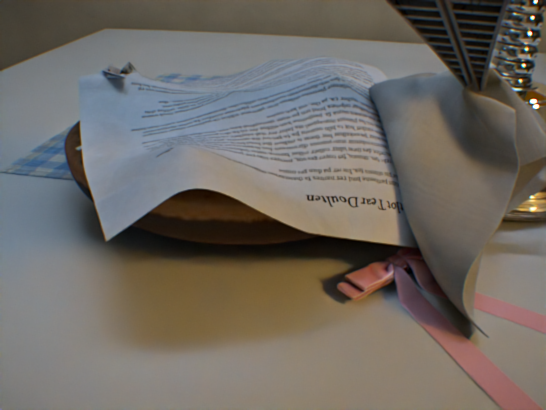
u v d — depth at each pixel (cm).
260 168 28.7
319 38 98.0
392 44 95.0
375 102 34.3
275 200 27.1
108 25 111.4
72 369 24.7
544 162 32.7
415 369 25.2
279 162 30.0
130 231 35.9
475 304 29.5
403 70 77.8
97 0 109.6
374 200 30.5
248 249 34.3
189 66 76.9
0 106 59.6
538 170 32.8
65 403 22.9
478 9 23.5
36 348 25.8
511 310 29.0
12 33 115.3
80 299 29.4
